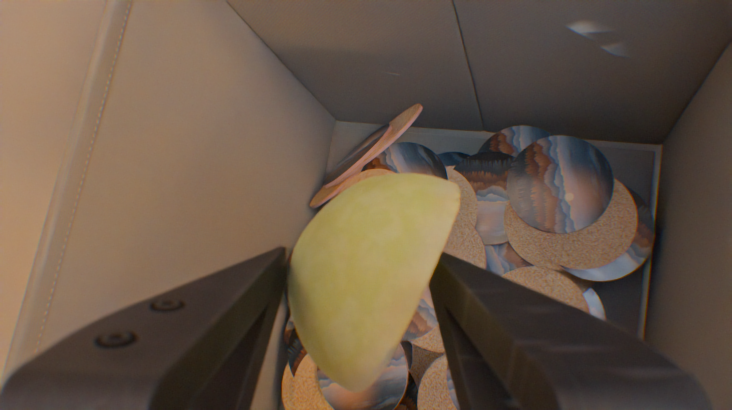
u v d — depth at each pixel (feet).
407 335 1.353
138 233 0.996
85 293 0.897
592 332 0.288
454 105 1.489
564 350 0.268
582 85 1.239
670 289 1.194
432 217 0.403
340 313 0.398
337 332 0.400
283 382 1.519
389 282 0.392
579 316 0.310
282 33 1.252
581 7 0.953
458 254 1.339
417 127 1.738
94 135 0.870
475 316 0.345
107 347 0.260
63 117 1.234
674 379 0.239
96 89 0.863
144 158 0.987
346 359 0.404
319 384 1.440
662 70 1.112
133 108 0.947
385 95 1.507
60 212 0.827
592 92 1.265
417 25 1.111
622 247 1.306
